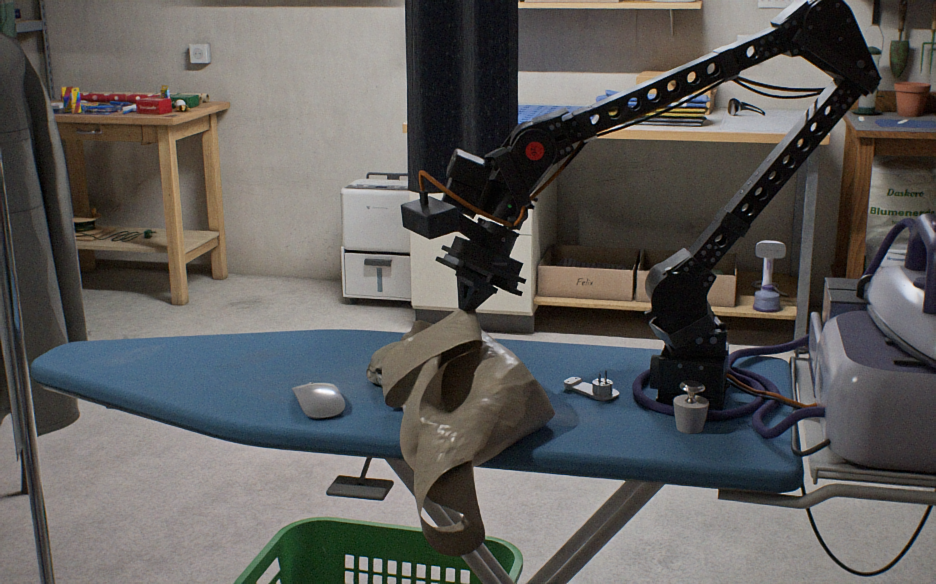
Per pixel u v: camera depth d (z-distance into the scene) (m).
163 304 5.008
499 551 2.446
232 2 5.105
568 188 5.009
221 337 1.812
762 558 2.875
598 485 3.277
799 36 1.384
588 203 5.009
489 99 2.250
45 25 5.314
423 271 4.549
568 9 4.791
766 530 3.014
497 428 1.373
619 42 4.783
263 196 5.340
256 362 1.699
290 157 5.255
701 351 1.510
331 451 1.453
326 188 5.259
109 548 2.948
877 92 4.505
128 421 3.752
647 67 4.787
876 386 1.289
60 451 3.528
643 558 2.880
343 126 5.156
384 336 1.811
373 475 3.350
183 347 1.767
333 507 3.158
